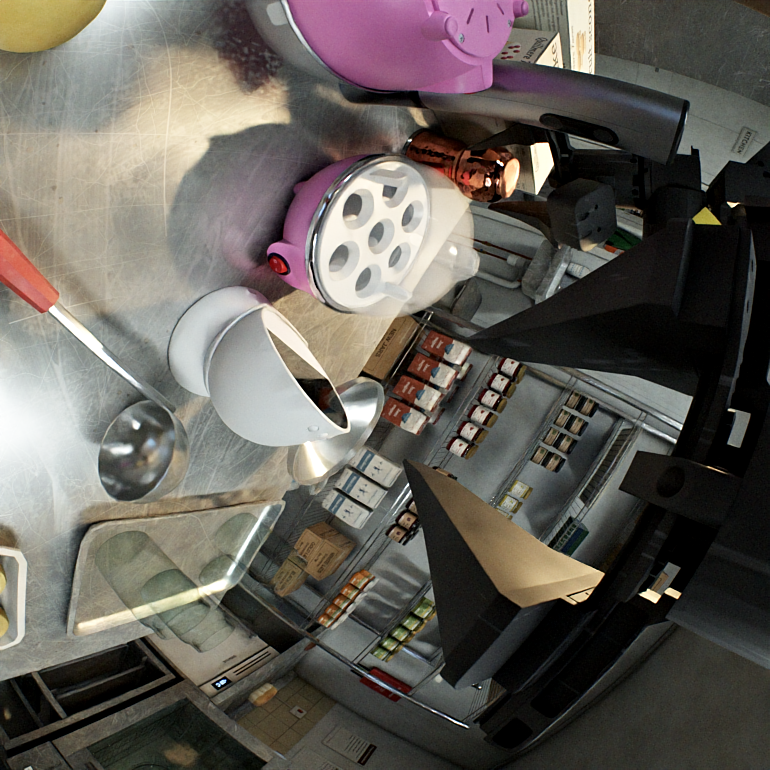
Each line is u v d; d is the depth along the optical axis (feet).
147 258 0.664
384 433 6.636
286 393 0.704
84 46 0.290
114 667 3.550
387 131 0.979
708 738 1.721
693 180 0.607
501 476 5.889
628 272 0.230
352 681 5.908
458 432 5.133
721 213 0.610
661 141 0.456
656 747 2.204
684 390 0.312
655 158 0.510
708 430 0.183
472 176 1.023
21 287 0.406
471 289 5.503
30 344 0.526
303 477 1.304
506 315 6.335
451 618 0.222
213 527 1.362
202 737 2.930
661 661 3.739
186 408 0.977
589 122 0.518
